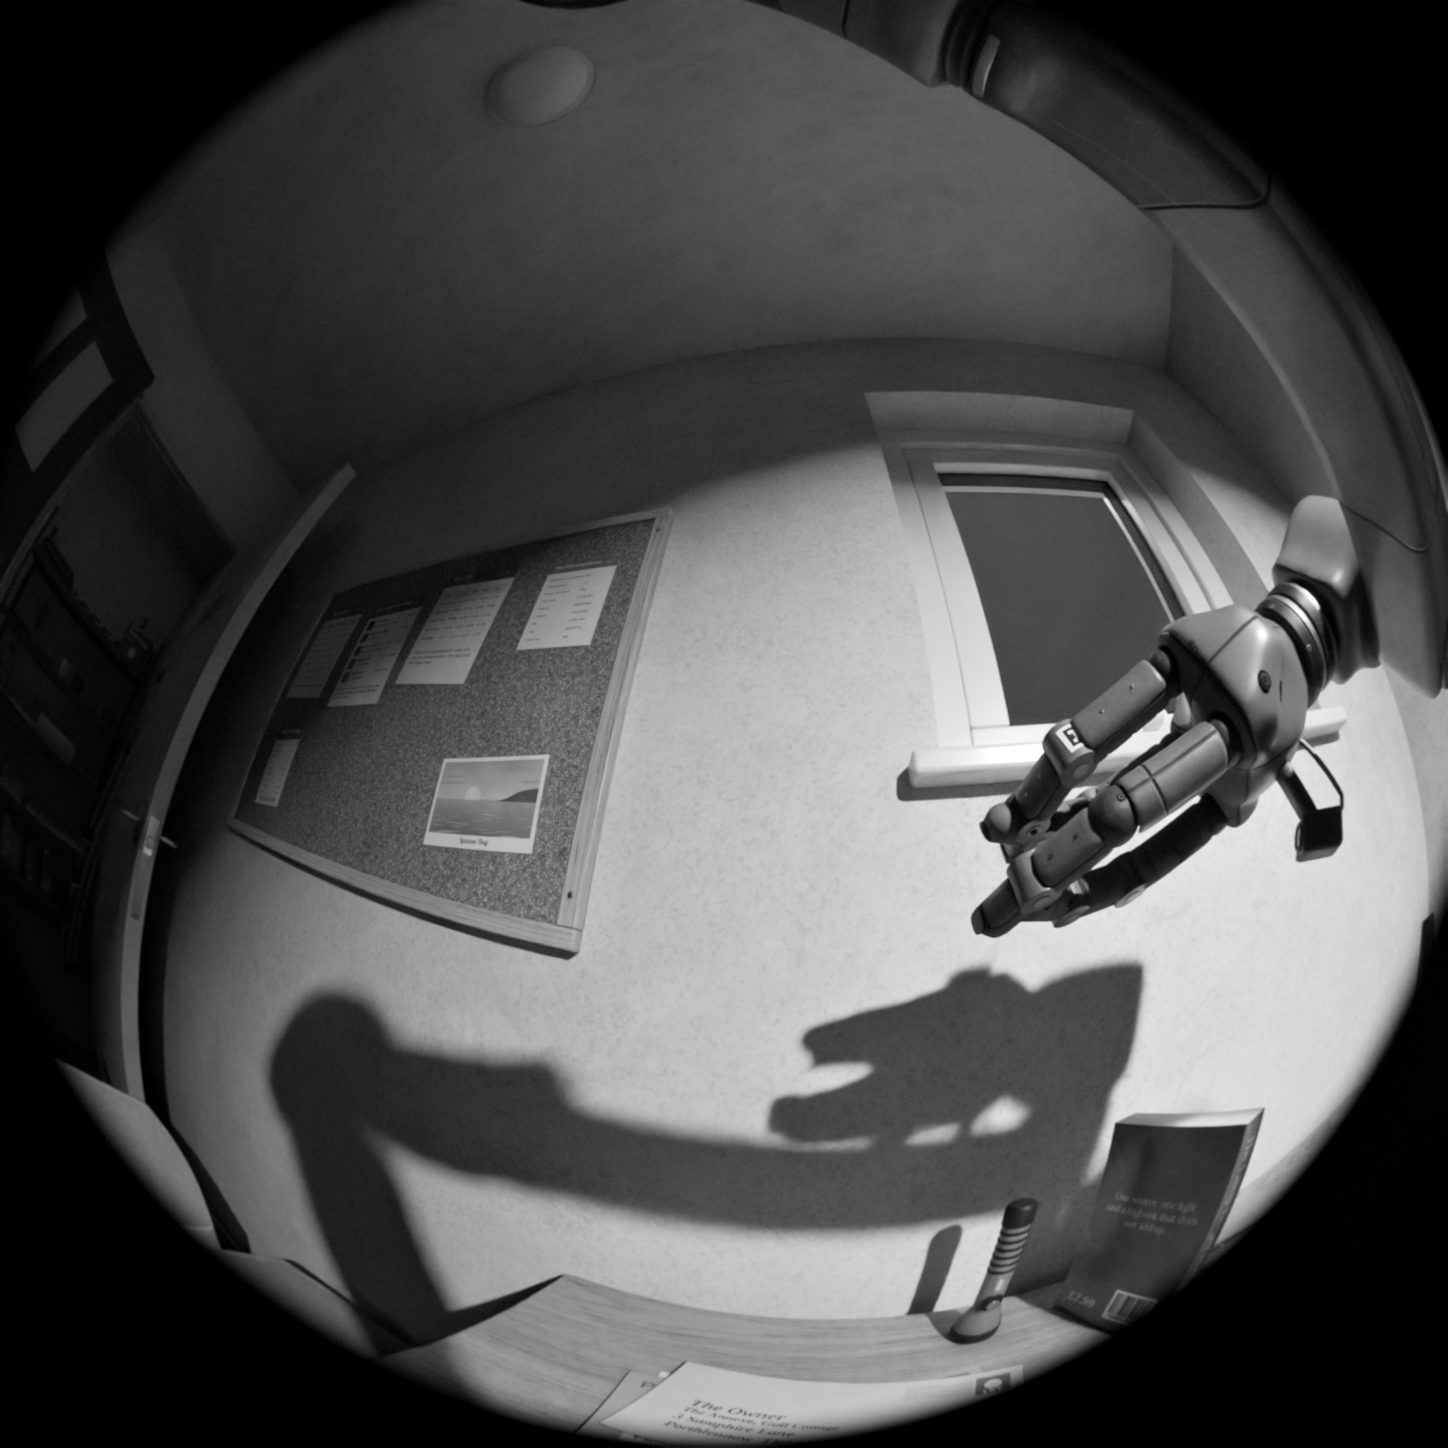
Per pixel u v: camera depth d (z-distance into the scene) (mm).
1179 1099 166
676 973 369
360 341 973
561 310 983
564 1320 108
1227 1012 190
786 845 412
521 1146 287
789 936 368
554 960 393
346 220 608
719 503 692
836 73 383
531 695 555
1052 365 806
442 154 527
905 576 543
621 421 945
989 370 812
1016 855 214
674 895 408
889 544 576
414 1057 346
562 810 464
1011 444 785
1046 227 593
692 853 427
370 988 396
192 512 1456
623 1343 91
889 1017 311
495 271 867
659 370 1092
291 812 554
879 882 375
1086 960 285
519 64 311
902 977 327
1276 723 99
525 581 679
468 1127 299
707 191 708
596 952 391
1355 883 149
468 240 774
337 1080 326
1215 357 526
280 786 590
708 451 786
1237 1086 133
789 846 411
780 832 420
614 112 510
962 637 595
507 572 703
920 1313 109
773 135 564
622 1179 263
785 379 906
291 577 1089
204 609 968
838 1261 183
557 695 545
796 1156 258
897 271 822
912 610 515
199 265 447
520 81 356
